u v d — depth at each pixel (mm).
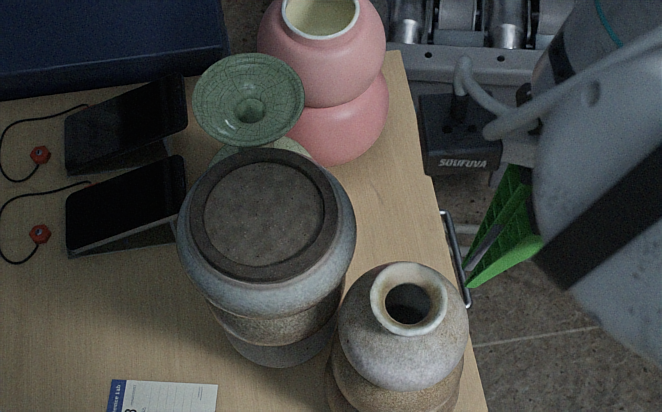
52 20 1040
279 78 744
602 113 253
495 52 1282
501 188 573
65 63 1009
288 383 875
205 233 645
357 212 966
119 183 932
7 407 865
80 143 979
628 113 244
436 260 938
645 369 1849
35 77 1026
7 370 883
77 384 876
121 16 1042
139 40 1025
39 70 1007
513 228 558
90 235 919
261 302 639
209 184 664
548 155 278
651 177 237
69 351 893
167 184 905
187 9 1047
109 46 1021
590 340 1880
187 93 1045
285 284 634
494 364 1857
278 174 675
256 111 766
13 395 871
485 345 1877
